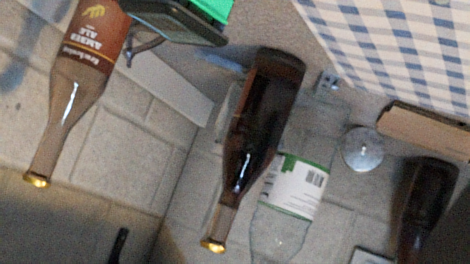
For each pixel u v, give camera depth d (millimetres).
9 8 755
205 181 1210
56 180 917
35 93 832
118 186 1060
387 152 1093
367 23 534
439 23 491
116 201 1067
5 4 748
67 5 814
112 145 1013
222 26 616
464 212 99
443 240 101
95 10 691
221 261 1163
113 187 1048
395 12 499
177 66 1046
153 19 607
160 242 1210
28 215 885
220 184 1199
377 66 628
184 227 1202
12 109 804
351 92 812
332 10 529
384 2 488
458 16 468
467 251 94
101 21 690
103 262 1084
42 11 779
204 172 1216
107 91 963
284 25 660
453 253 97
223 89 1089
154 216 1192
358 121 951
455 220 100
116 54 708
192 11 589
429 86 633
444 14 473
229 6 616
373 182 1109
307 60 748
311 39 671
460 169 1011
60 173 920
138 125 1062
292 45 714
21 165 846
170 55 987
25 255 903
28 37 794
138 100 1041
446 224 102
